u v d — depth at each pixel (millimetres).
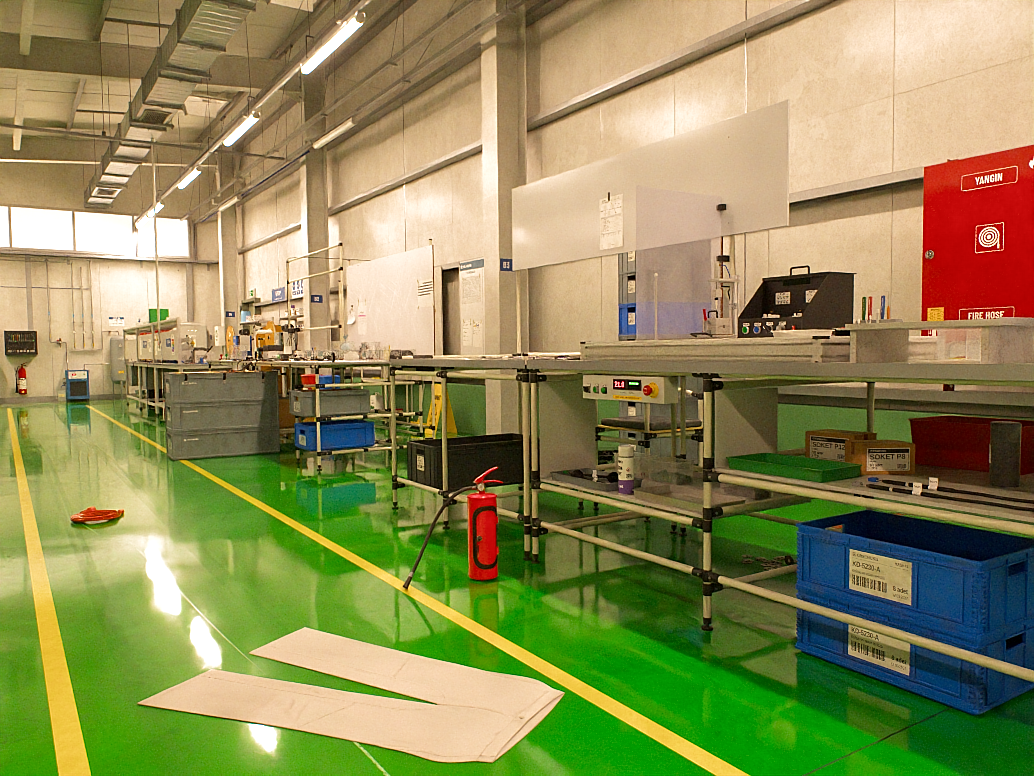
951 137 4800
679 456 4268
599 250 4780
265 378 7963
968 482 2478
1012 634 2257
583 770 1921
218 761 1982
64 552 4095
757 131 3763
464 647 2725
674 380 3027
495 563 3517
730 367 2707
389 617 3040
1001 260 4161
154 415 13135
